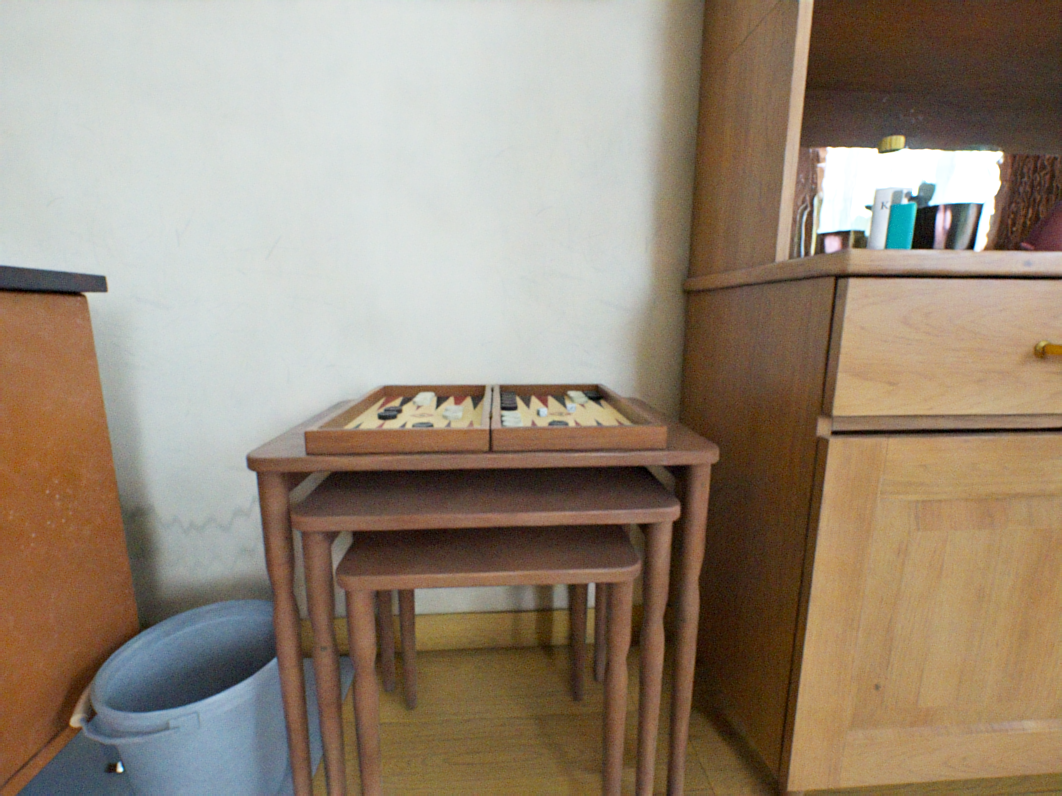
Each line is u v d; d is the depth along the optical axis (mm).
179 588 981
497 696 915
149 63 809
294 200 863
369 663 573
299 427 671
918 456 552
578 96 864
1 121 809
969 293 521
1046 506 584
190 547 967
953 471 559
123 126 823
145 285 872
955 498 572
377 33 824
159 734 565
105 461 709
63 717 637
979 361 536
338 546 988
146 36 801
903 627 595
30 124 813
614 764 619
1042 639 613
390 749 803
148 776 606
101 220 847
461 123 859
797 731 611
